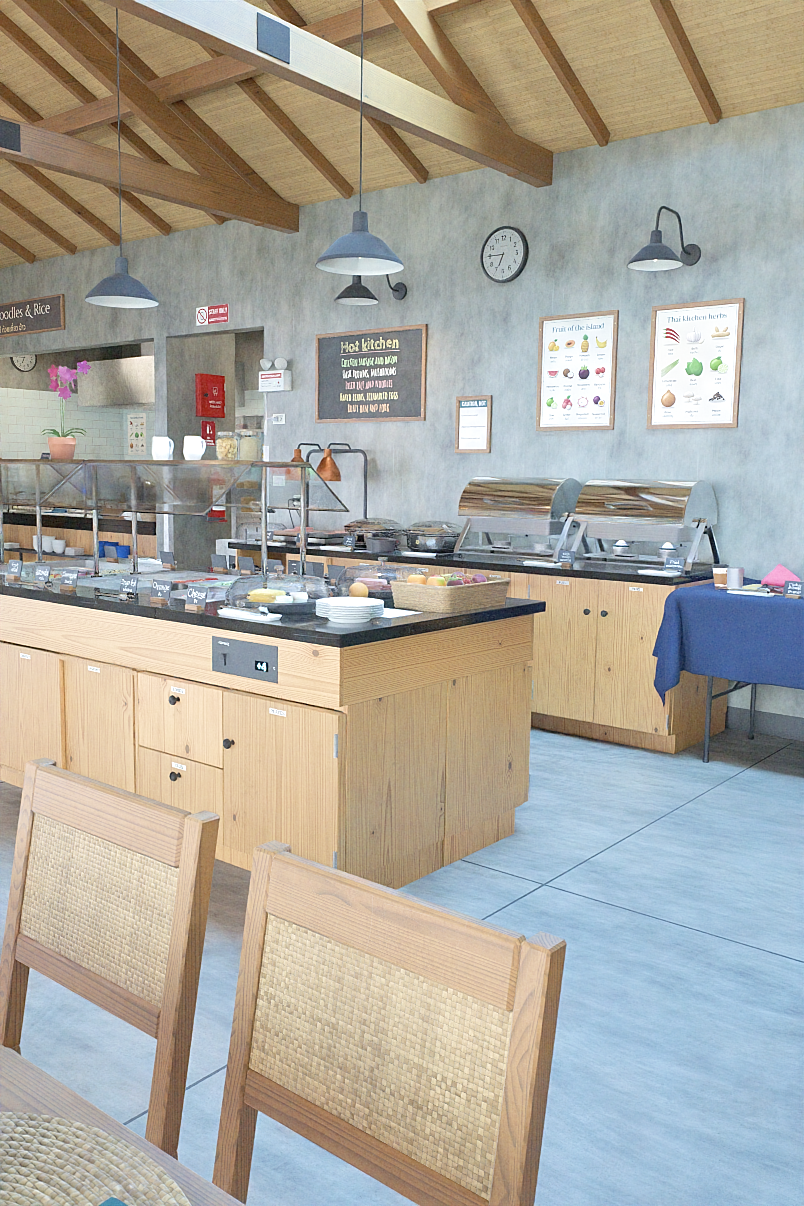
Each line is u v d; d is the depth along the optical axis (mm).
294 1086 1162
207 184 6456
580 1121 2122
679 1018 2533
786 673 4469
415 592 3459
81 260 8673
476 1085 1013
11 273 9341
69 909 1479
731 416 5327
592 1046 2402
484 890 3295
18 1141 862
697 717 5136
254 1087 1195
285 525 7437
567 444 5947
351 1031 1117
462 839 3557
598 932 3004
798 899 3264
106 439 12644
